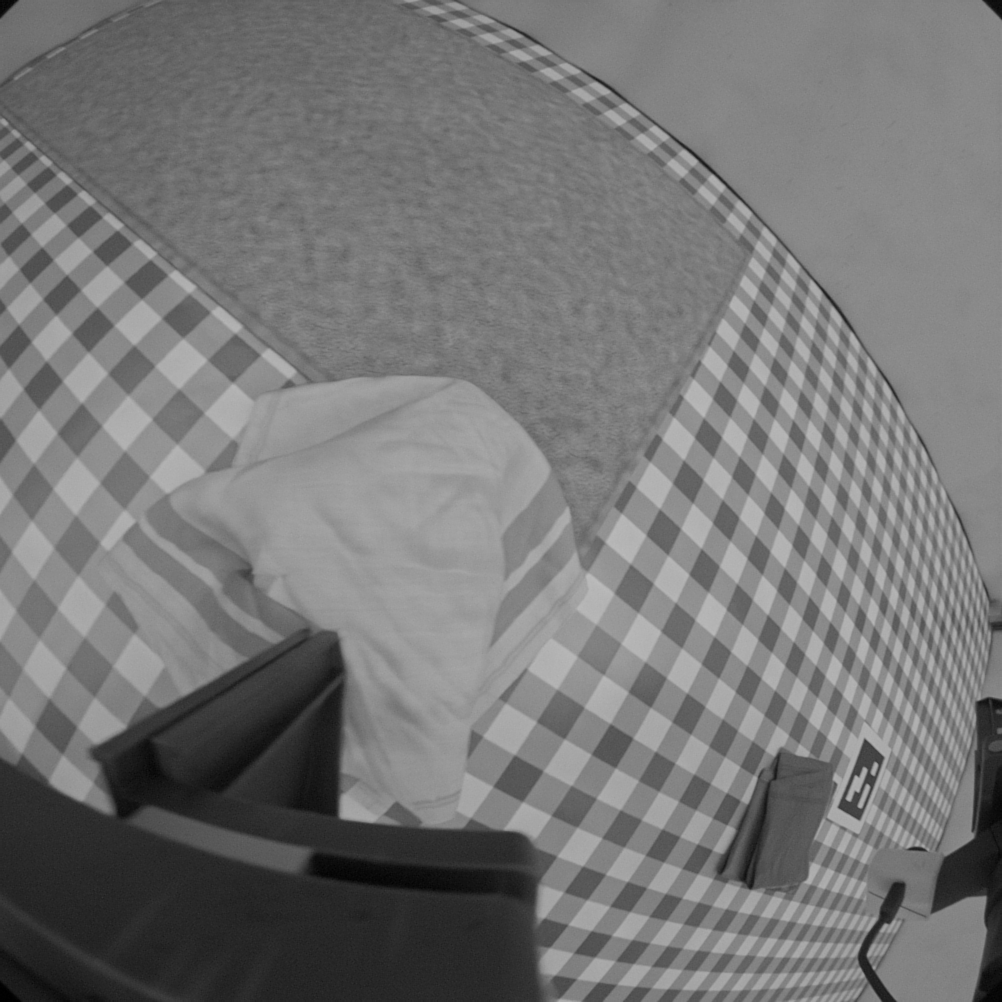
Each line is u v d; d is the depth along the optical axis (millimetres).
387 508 159
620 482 263
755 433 322
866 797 316
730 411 316
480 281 258
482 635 163
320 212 231
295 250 222
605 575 253
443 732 167
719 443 305
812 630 311
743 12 232
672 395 291
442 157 269
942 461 464
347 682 122
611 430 268
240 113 224
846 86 237
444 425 184
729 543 291
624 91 374
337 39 266
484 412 202
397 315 236
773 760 276
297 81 244
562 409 259
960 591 465
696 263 335
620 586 255
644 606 259
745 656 280
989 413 367
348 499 155
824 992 265
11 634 139
